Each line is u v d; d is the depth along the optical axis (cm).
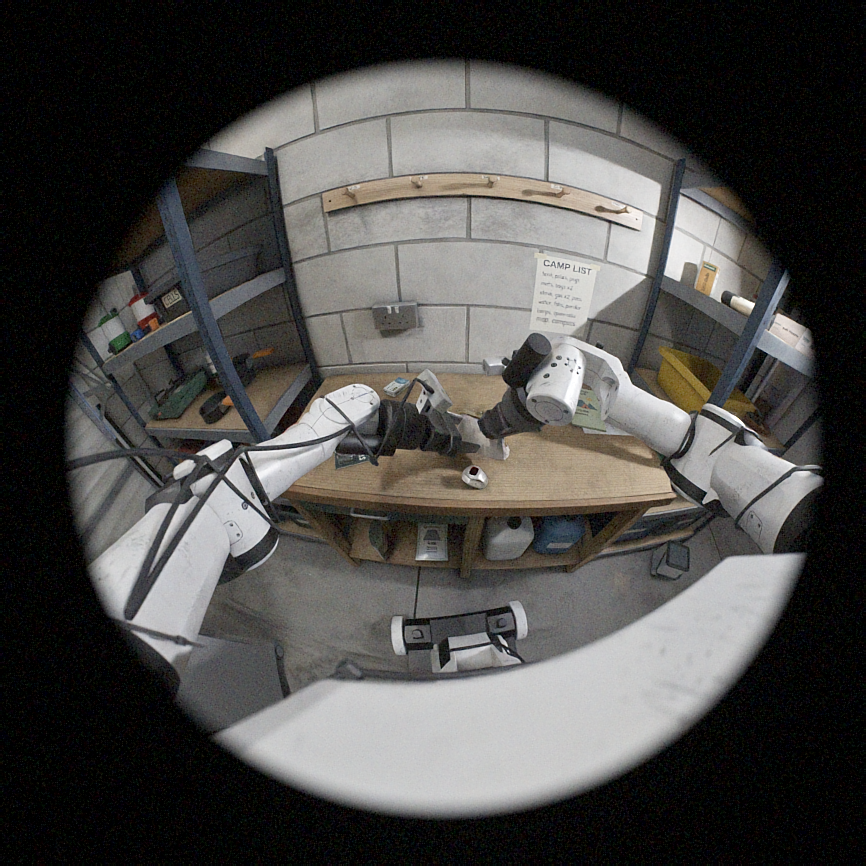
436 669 45.1
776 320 27.8
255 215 48.4
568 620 99.3
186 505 13.6
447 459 67.0
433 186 47.4
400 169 44.4
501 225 56.7
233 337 83.9
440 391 41.7
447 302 77.0
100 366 39.8
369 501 58.5
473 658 43.5
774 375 92.4
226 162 22.0
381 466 65.6
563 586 113.3
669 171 28.4
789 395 74.6
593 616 98.1
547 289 69.8
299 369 87.0
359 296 75.8
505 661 35.0
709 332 63.8
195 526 13.0
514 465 65.0
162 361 88.7
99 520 57.0
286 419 110.0
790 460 73.7
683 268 50.4
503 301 75.1
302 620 99.3
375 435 40.7
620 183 37.6
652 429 26.2
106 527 61.9
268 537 21.8
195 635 7.9
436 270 69.1
